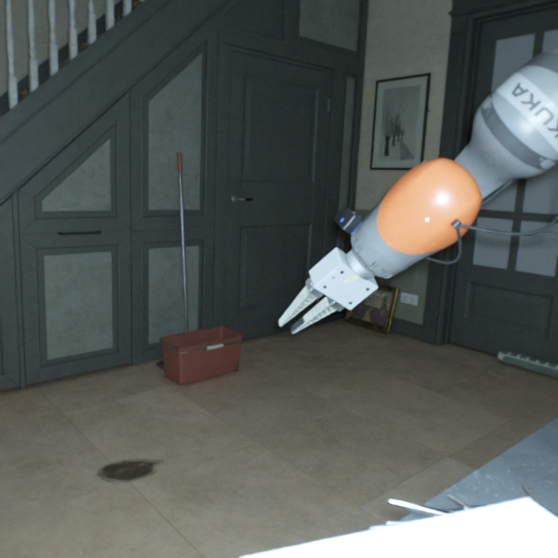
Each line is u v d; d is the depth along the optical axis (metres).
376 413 2.716
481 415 2.735
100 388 2.909
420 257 0.802
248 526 1.799
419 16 3.812
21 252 2.746
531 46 3.362
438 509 0.653
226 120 3.444
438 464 2.241
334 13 3.923
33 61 2.652
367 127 4.252
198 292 3.531
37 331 2.863
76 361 3.034
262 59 3.556
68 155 2.824
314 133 3.990
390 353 3.680
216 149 3.429
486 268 3.696
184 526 1.788
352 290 0.875
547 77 0.662
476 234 3.750
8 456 2.186
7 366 2.790
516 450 0.829
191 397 2.832
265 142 3.689
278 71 3.661
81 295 2.996
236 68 3.432
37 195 2.766
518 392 3.060
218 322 3.651
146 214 3.192
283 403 2.797
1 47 3.508
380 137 4.150
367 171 4.289
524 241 3.497
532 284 3.464
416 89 3.869
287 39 3.668
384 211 0.791
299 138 3.892
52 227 2.828
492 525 0.271
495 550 0.252
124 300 3.171
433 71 3.763
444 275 3.832
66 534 1.728
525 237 3.490
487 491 0.715
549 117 0.663
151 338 3.339
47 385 2.924
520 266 3.531
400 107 3.987
